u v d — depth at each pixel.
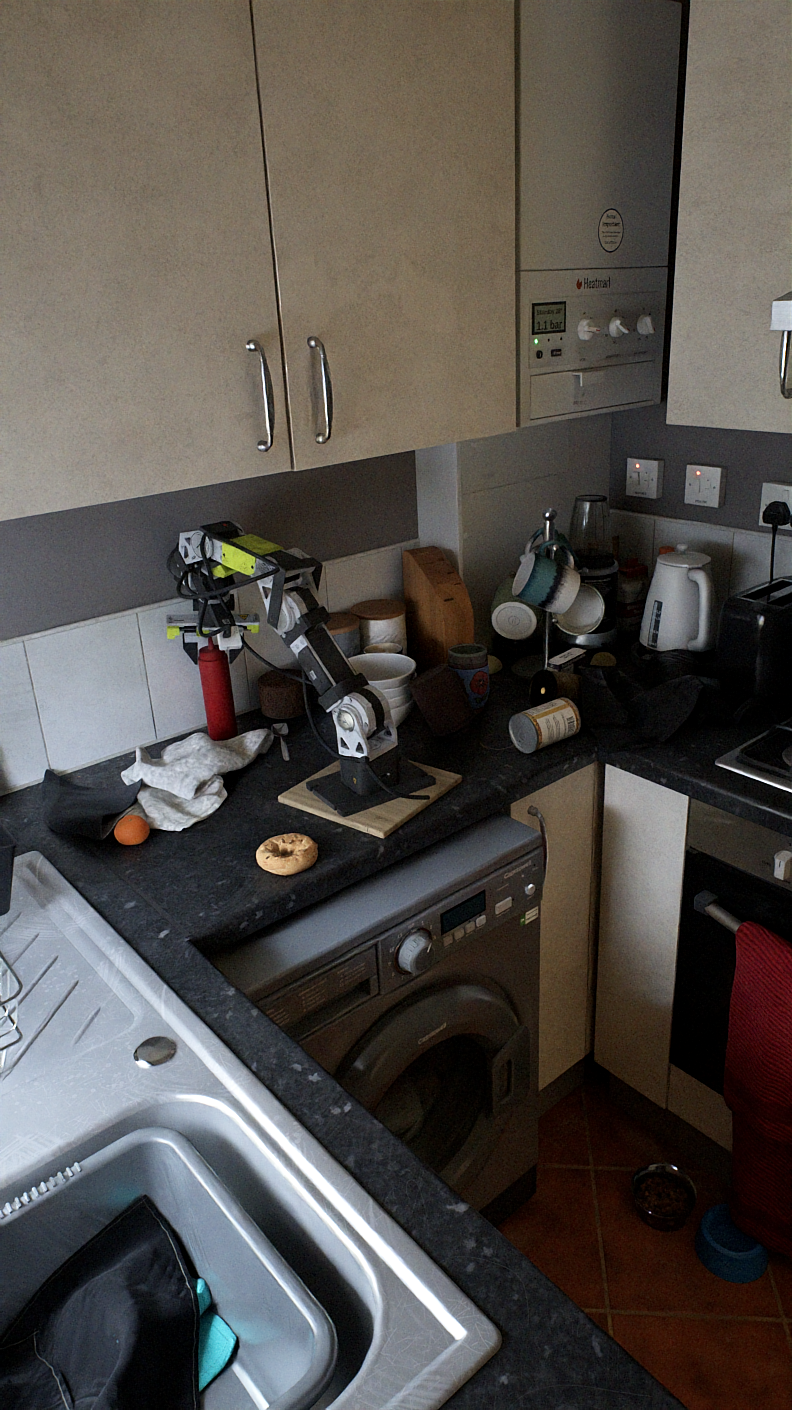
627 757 1.679
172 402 1.323
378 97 1.404
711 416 1.692
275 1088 0.997
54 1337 0.895
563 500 2.196
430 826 1.487
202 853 1.432
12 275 1.150
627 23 1.708
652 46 1.763
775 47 1.440
